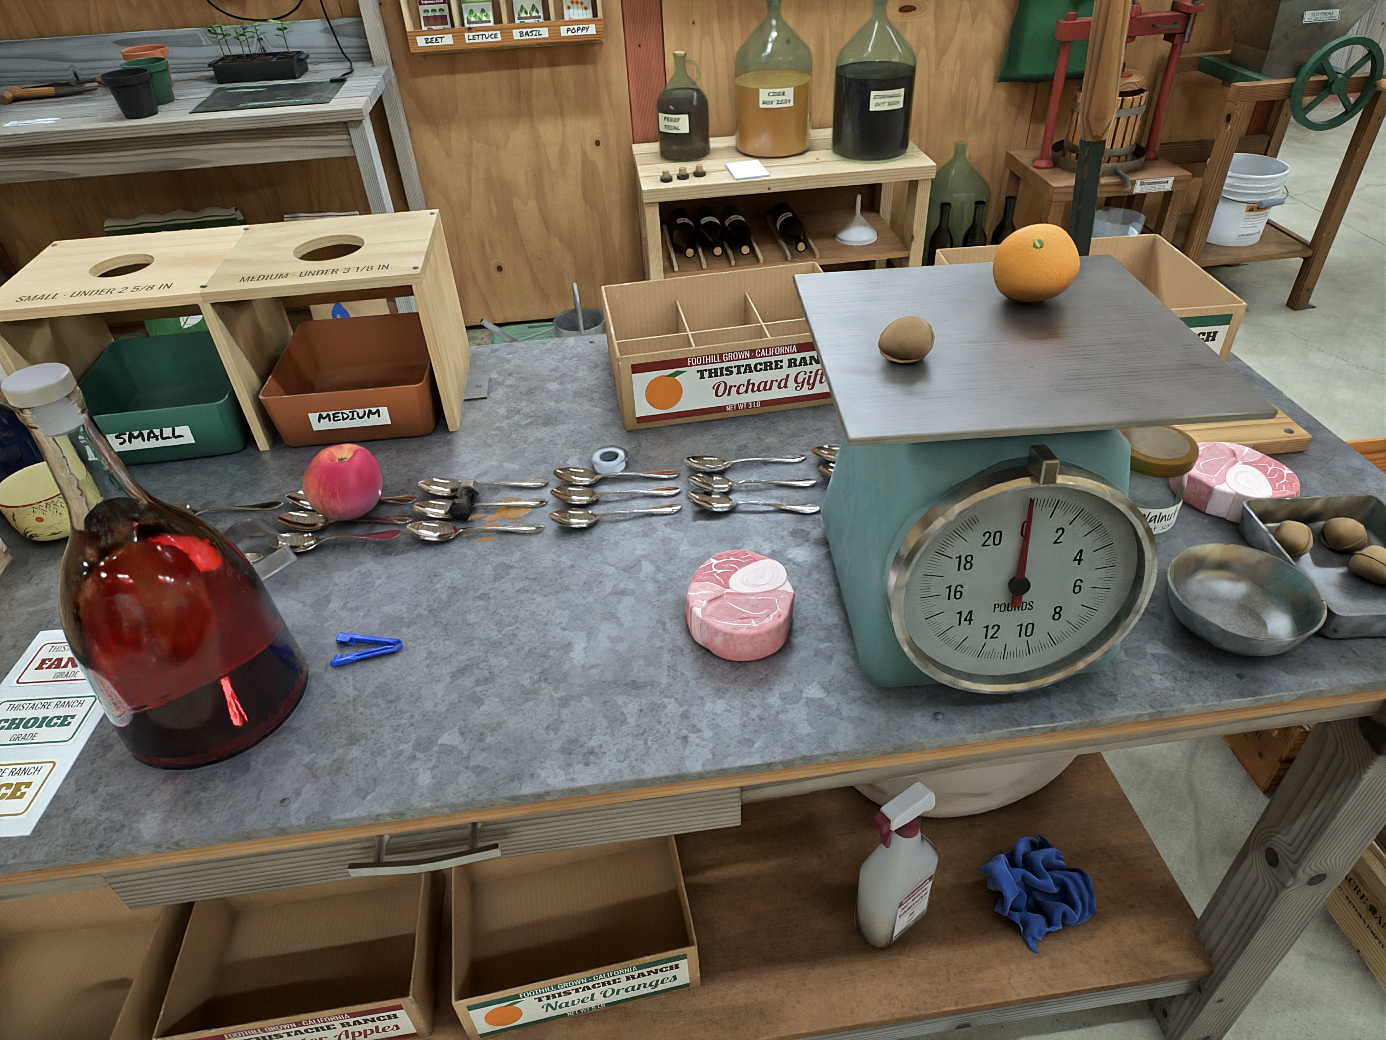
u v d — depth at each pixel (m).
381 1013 1.083
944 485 0.643
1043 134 3.041
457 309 1.175
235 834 0.665
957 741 0.708
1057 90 2.699
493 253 3.052
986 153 3.057
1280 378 2.727
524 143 2.849
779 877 1.288
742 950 1.209
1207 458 0.923
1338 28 2.614
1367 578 0.813
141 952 1.238
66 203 2.788
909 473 0.654
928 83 2.893
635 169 2.910
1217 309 1.024
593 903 1.265
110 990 1.199
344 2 2.556
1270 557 0.787
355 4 2.562
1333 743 0.918
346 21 2.564
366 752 0.717
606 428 1.078
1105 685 0.738
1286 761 1.567
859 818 1.357
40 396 0.563
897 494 0.670
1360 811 0.925
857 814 1.363
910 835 1.086
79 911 1.239
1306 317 3.026
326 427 1.051
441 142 2.816
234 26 2.437
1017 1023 1.334
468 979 1.169
